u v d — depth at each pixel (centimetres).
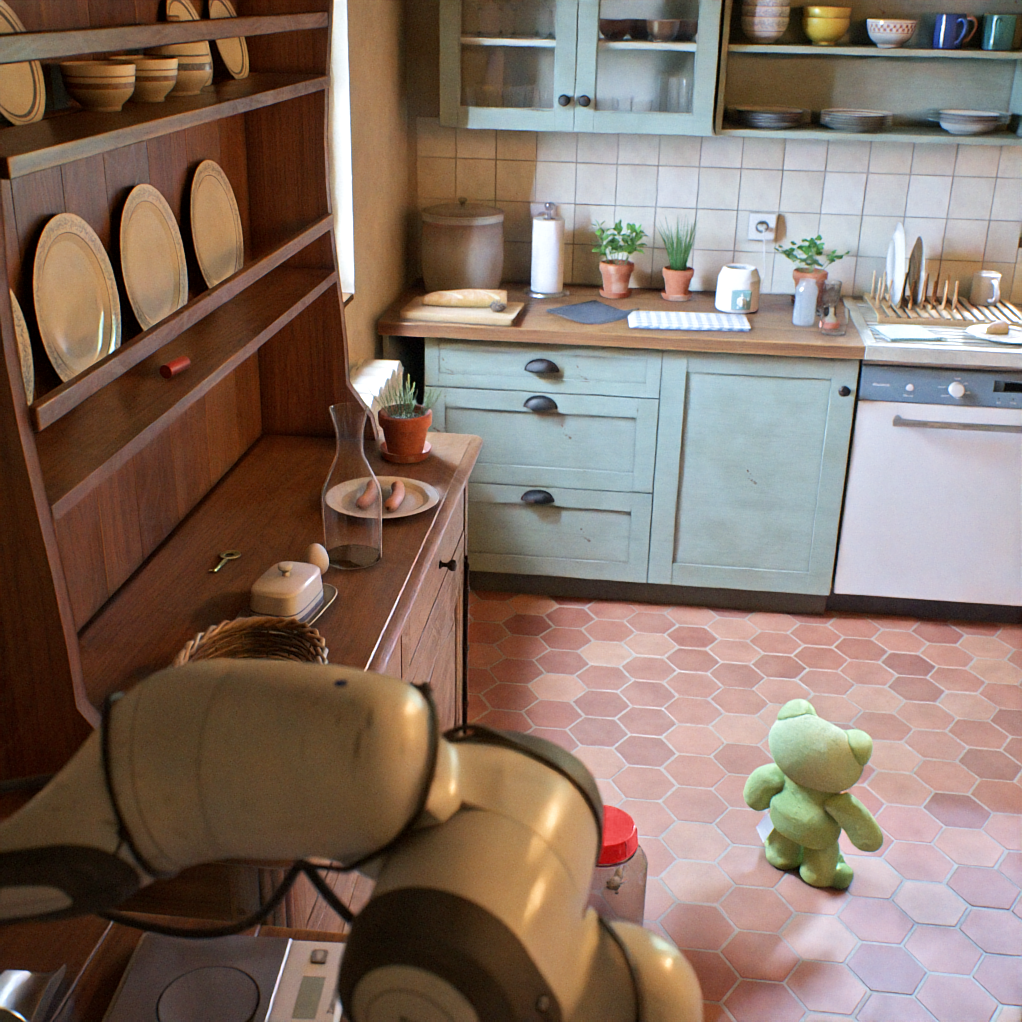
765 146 401.6
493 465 391.7
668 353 371.9
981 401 366.4
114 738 70.0
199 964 126.2
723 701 354.7
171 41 166.5
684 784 317.4
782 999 250.6
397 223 407.8
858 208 405.3
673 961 70.3
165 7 207.3
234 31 190.0
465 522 277.1
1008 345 364.1
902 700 357.3
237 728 67.4
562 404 381.6
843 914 274.0
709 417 378.5
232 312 224.0
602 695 356.4
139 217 200.6
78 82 166.7
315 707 67.2
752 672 369.9
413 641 223.3
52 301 172.2
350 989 62.9
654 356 372.7
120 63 173.9
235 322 217.6
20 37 128.1
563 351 375.4
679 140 404.1
